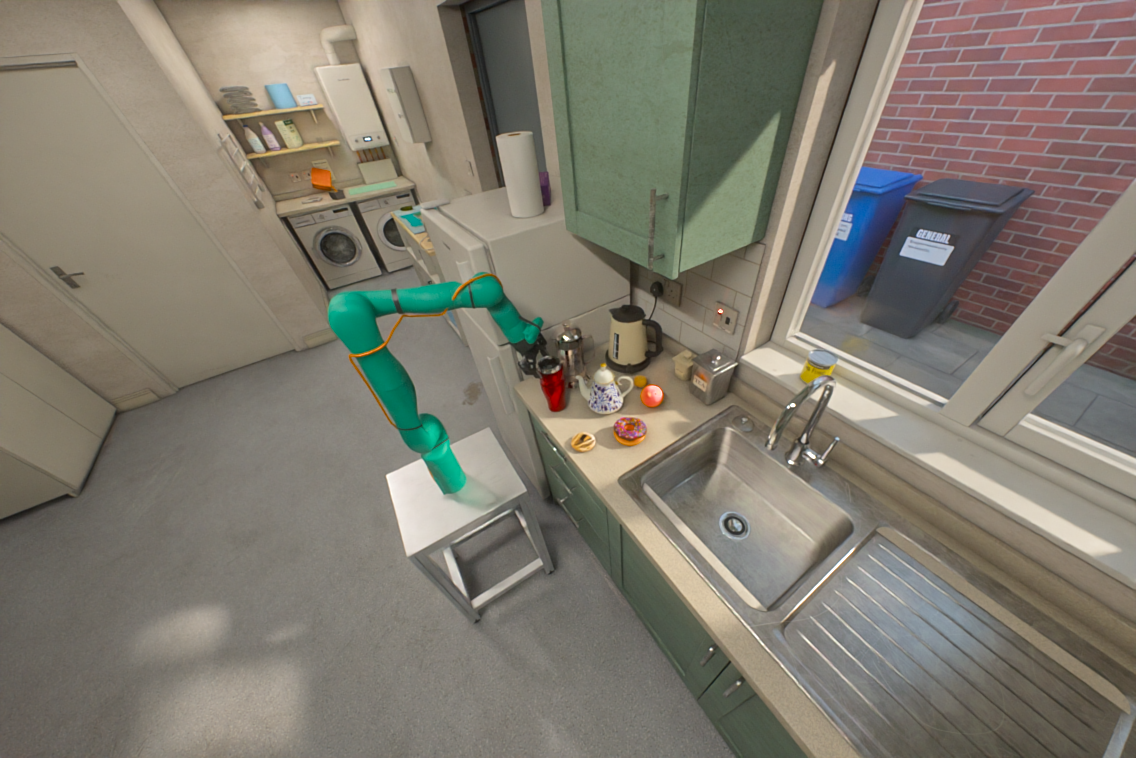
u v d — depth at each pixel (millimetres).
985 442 859
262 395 2962
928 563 834
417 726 1384
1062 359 681
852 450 1003
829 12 669
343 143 4133
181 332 2932
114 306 2655
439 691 1457
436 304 886
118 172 2350
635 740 1309
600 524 1359
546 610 1640
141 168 2391
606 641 1536
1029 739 624
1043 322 701
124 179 2377
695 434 1161
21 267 2307
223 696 1501
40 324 2473
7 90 2003
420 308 886
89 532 2133
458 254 1192
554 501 2007
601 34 730
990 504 776
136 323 2764
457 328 3318
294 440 2556
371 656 1563
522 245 1147
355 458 2390
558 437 1200
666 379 1367
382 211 4210
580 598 1666
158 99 2250
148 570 1931
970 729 638
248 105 3485
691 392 1293
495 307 996
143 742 1413
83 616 1782
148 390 2963
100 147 2263
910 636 741
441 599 1710
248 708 1465
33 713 1509
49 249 2363
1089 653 695
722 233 859
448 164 2880
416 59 2486
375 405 2762
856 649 733
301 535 2011
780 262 1011
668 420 1216
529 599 1680
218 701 1490
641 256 908
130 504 2259
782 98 738
